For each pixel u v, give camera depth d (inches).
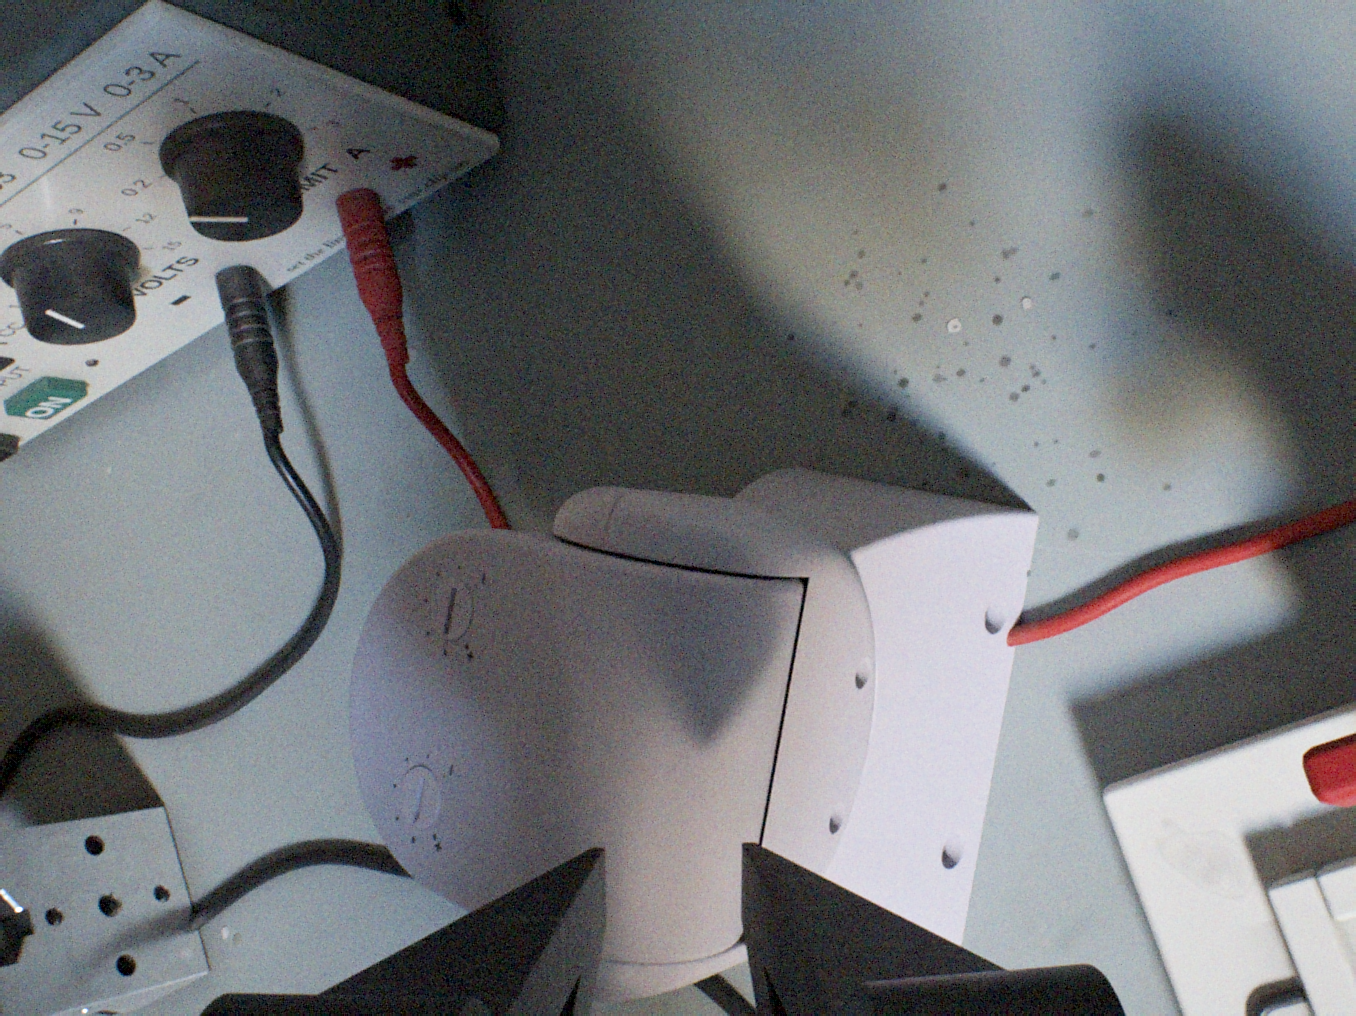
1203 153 10.58
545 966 5.71
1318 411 10.13
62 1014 13.41
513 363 13.41
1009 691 11.05
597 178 13.08
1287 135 10.32
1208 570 10.42
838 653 9.21
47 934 13.57
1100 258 10.90
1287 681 10.13
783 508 10.33
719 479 12.33
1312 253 10.20
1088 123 11.00
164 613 15.39
